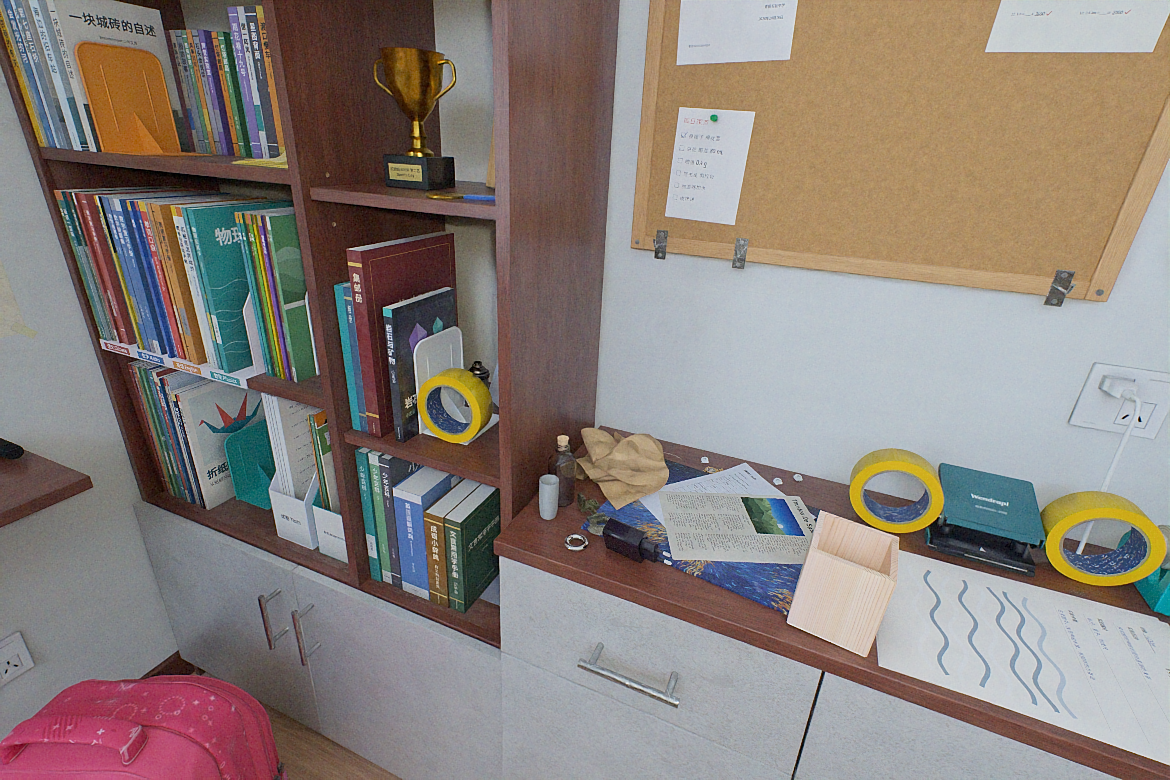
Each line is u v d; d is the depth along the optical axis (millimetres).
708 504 808
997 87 658
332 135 759
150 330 984
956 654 590
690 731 707
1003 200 691
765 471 906
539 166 663
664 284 911
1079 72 627
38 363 1019
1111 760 501
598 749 788
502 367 701
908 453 758
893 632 613
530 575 723
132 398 1134
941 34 661
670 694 651
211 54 931
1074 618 645
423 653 950
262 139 921
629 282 934
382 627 972
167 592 1267
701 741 701
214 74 941
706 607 634
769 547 726
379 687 1044
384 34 805
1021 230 694
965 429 807
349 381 861
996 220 700
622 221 903
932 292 764
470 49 881
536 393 778
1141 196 637
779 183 782
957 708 542
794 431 908
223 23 1055
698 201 833
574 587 698
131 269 946
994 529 706
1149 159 624
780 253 807
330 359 831
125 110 902
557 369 827
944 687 554
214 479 1170
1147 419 712
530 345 732
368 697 1073
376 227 862
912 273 750
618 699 736
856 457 883
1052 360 737
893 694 565
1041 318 726
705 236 847
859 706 591
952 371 788
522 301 689
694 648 654
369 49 787
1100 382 718
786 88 741
